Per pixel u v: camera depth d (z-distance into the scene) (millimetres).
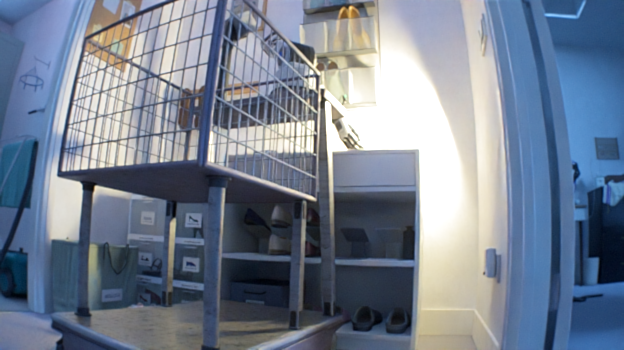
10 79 3074
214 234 745
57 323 802
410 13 1907
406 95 1845
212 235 744
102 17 1689
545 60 901
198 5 2377
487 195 1353
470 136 1716
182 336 844
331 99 1284
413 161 1415
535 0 926
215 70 717
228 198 1136
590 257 3165
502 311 881
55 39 2947
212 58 717
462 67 1777
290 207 1916
